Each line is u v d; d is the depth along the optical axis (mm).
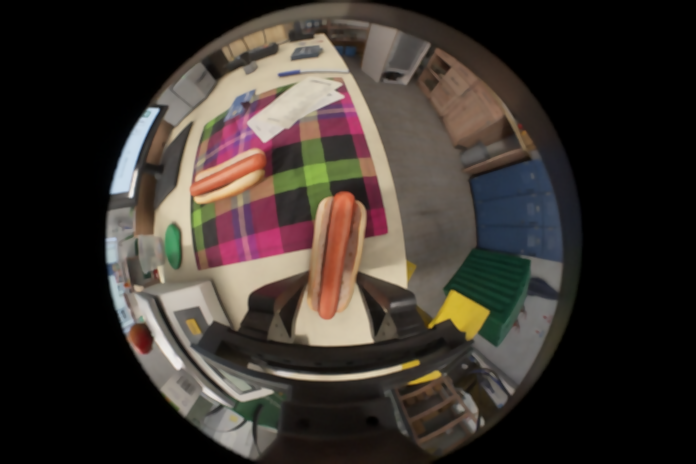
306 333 154
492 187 744
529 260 365
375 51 422
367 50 452
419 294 1121
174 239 112
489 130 479
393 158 988
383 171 144
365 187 143
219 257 133
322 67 113
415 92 920
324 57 106
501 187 629
